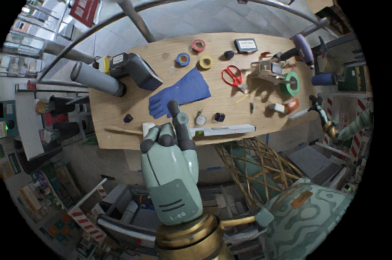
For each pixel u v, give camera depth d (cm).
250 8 94.3
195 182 7.9
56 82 54.5
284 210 11.3
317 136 104.7
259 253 76.6
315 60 38.5
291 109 35.7
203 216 6.3
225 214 139.2
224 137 45.8
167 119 47.1
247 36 38.6
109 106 49.2
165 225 6.3
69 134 74.5
